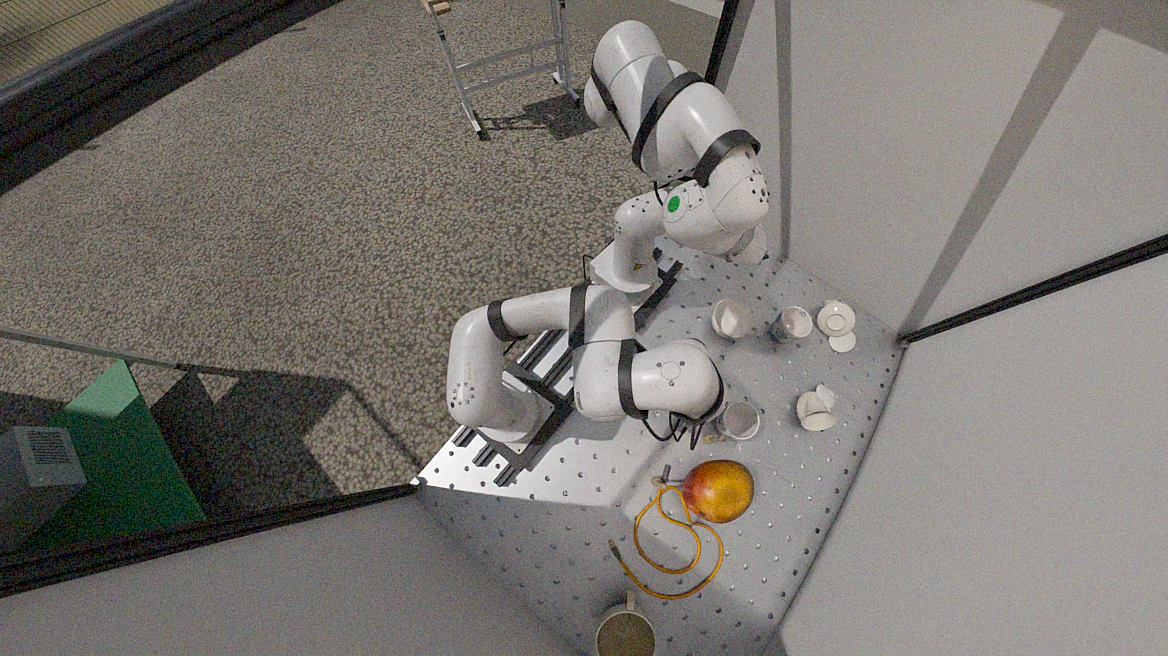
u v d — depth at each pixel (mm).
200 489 1226
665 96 297
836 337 742
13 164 86
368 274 1655
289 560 303
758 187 294
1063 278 421
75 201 1966
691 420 417
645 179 1884
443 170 1938
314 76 2477
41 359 1459
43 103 85
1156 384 272
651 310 751
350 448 1318
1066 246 402
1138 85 265
